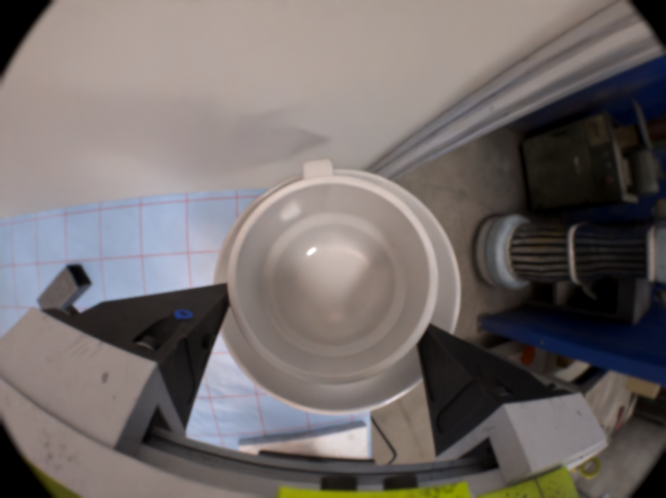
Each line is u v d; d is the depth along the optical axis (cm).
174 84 10.4
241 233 10.3
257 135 18.6
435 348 9.8
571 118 139.2
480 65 10.5
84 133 11.8
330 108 15.5
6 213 21.0
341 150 23.6
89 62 6.6
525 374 7.7
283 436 36.2
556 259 104.9
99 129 12.1
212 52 8.8
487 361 8.5
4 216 22.0
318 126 18.1
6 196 15.8
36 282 25.5
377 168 27.9
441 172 151.2
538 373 98.9
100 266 29.4
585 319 118.3
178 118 13.8
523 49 8.5
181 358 5.9
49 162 13.5
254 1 6.5
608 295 140.5
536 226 120.1
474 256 153.5
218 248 34.5
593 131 108.9
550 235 109.0
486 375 7.6
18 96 5.7
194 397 6.9
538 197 158.8
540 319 137.0
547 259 109.0
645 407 282.4
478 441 5.8
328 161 12.2
